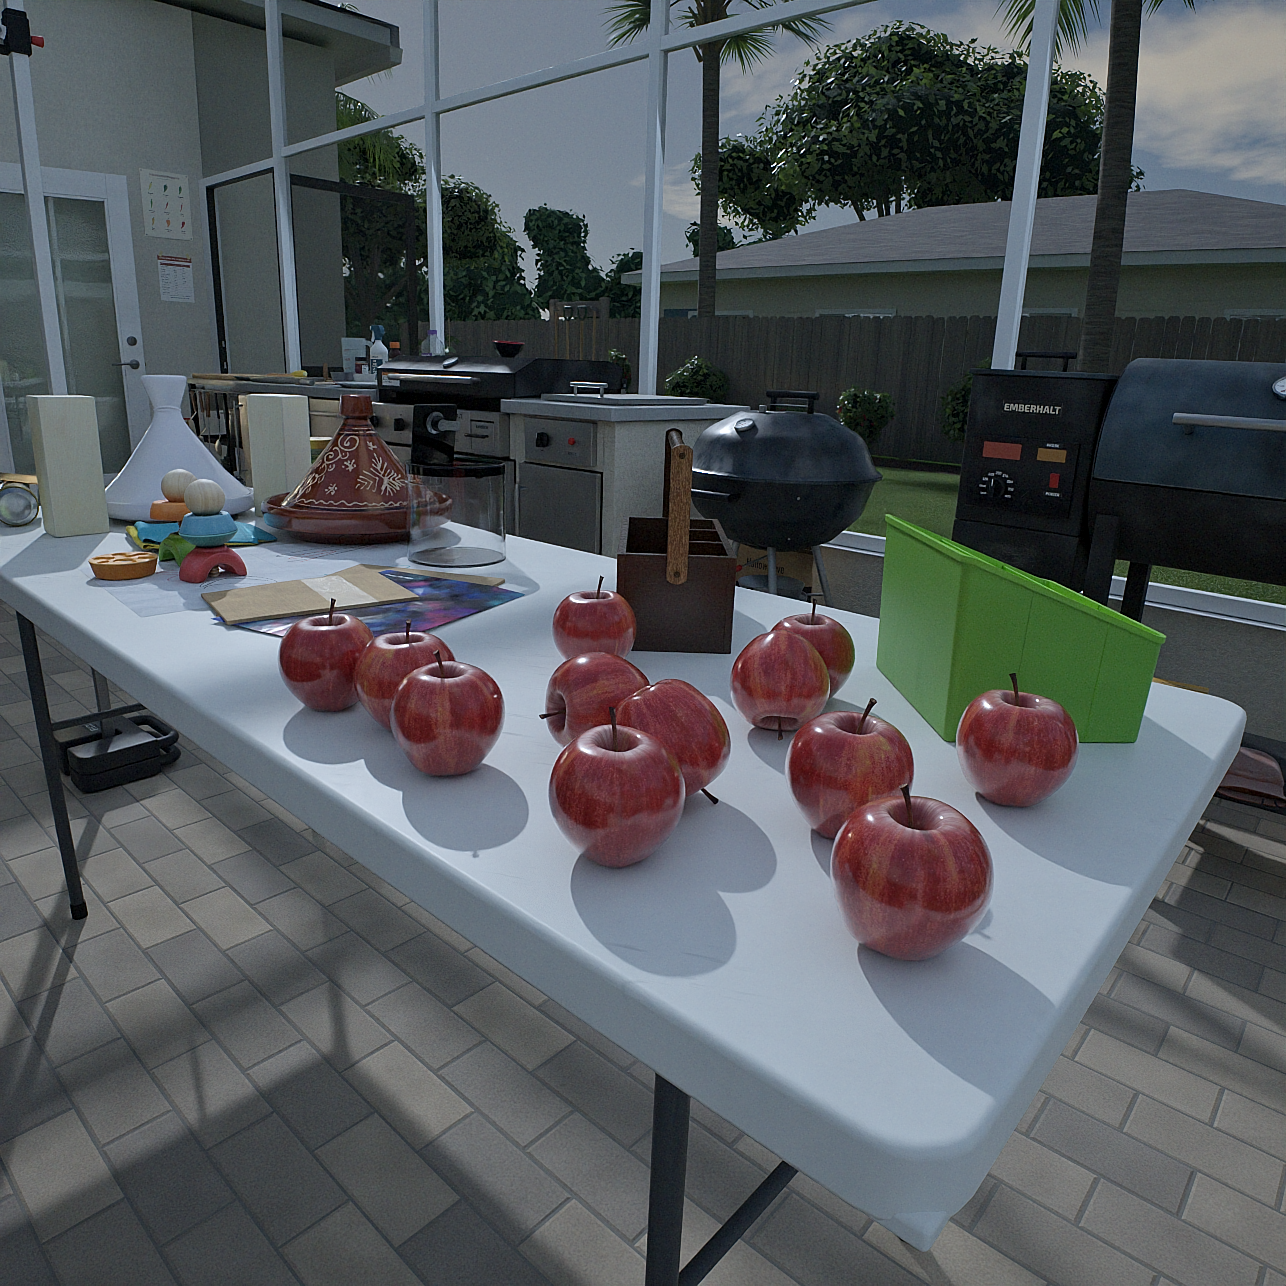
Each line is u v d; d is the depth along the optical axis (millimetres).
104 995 1413
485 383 2997
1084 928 453
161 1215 1046
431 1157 1151
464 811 552
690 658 863
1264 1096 1285
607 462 2654
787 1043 369
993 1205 1106
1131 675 673
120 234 5156
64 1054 1285
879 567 2900
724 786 599
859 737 509
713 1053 371
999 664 663
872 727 530
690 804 572
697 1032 377
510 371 2914
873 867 400
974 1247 1049
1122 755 670
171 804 2037
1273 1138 1209
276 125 4847
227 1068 1280
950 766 642
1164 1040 1400
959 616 654
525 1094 1262
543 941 439
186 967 1492
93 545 1270
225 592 1018
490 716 580
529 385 2948
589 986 421
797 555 2930
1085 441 1847
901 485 8586
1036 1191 1126
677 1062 388
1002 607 648
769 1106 355
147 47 5193
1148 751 679
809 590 2936
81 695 2662
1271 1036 1410
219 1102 1219
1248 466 1609
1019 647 660
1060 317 9808
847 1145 331
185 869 1781
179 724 738
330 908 1677
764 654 660
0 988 1413
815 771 507
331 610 695
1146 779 630
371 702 635
